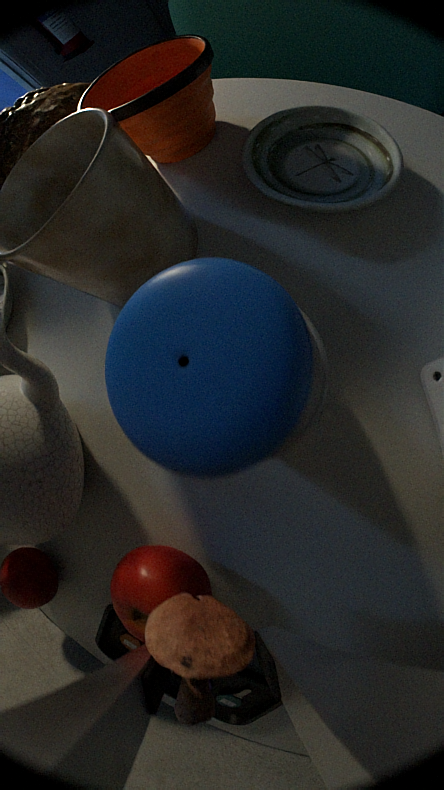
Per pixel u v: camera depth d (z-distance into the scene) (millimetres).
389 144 98
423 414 120
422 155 108
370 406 129
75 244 87
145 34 705
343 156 119
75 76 675
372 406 129
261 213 144
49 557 210
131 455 173
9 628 192
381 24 96
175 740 143
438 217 111
